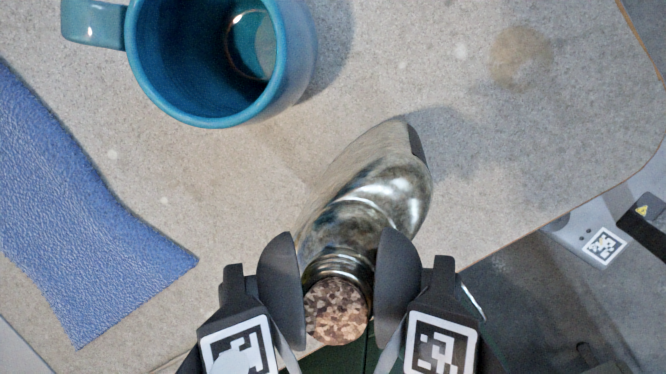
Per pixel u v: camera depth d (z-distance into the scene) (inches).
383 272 5.41
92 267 14.76
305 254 6.87
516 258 43.99
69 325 15.53
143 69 8.85
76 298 15.18
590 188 12.56
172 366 16.09
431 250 13.65
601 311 44.50
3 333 16.41
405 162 7.88
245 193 13.85
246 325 4.76
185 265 14.38
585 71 11.73
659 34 37.06
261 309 4.85
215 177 13.82
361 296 5.65
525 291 44.85
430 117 12.53
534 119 12.22
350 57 12.33
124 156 13.98
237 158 13.56
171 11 10.11
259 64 12.39
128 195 14.35
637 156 12.18
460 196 13.07
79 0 8.63
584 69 11.72
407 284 5.48
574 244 36.44
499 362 4.08
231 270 5.76
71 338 15.78
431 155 12.83
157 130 13.61
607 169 12.36
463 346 4.52
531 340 46.30
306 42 9.40
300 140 13.16
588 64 11.67
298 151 13.27
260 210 13.95
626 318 44.39
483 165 12.73
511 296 45.19
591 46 11.55
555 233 36.37
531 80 11.95
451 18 11.75
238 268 5.81
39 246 14.78
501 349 47.01
